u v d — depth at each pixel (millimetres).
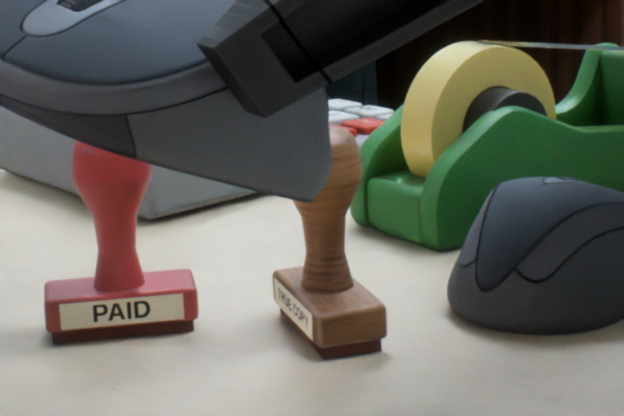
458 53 662
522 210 557
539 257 544
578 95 731
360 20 320
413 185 651
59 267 645
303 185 359
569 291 540
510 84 668
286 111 346
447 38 2905
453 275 566
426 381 508
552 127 657
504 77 666
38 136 761
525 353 526
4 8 340
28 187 771
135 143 322
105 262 561
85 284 570
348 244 653
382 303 534
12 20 334
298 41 320
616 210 555
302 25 319
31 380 528
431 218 631
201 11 335
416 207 641
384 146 671
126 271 561
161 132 323
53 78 319
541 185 567
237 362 533
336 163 535
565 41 2728
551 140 657
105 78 317
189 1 338
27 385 524
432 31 2927
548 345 532
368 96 3111
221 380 518
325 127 367
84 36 325
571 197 557
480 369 515
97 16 330
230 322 571
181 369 530
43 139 758
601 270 546
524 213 556
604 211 553
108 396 511
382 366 522
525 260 545
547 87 679
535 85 676
